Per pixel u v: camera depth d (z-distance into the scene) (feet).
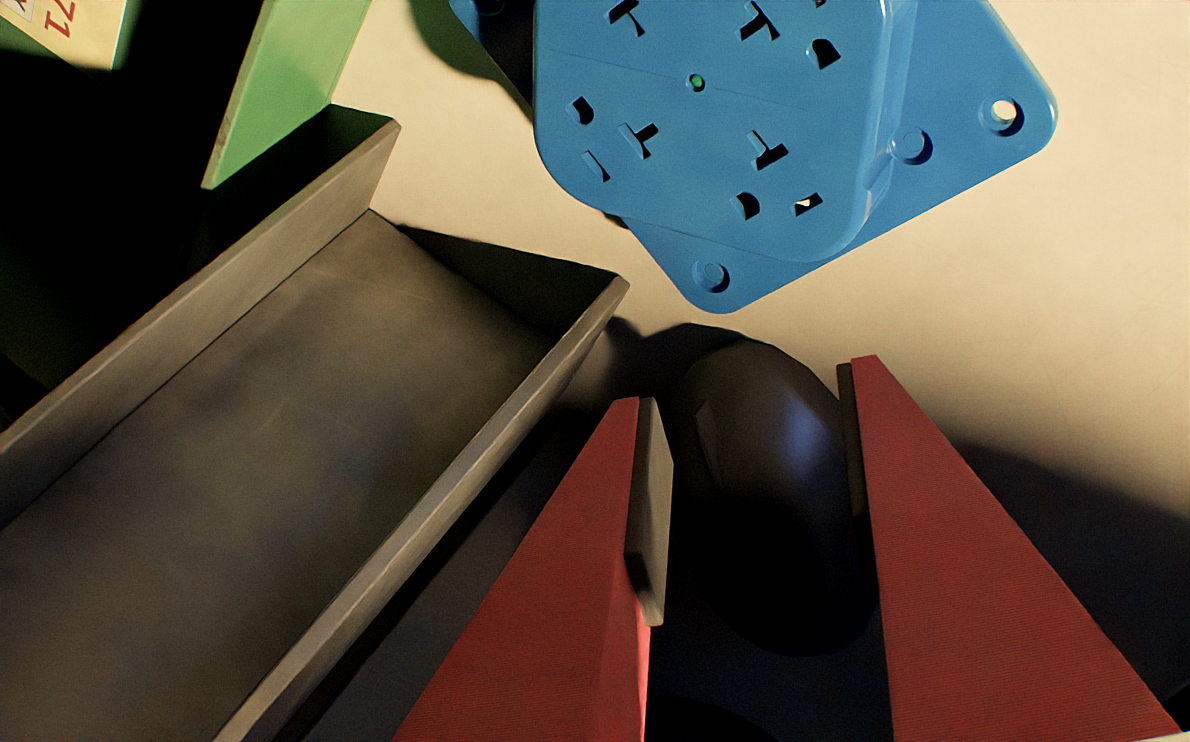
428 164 1.337
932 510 0.479
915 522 0.476
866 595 1.317
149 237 1.560
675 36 0.964
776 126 0.968
